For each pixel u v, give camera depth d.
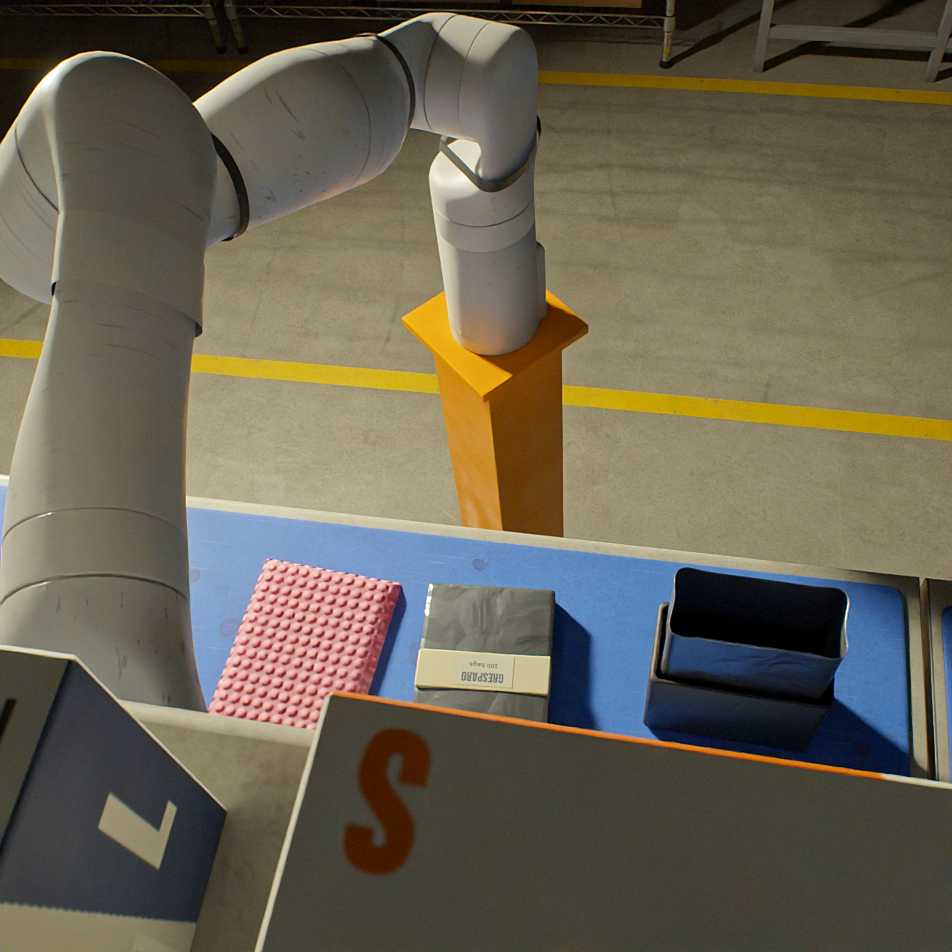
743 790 0.139
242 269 2.445
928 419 2.055
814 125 2.547
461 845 0.138
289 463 2.133
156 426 0.403
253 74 0.599
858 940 0.128
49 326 0.404
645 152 2.543
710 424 2.095
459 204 0.877
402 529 0.954
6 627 0.360
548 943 0.131
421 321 1.070
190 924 0.213
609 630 0.881
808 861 0.133
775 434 2.068
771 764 0.140
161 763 0.192
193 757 0.237
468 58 0.775
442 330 1.061
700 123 2.584
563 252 2.384
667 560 0.914
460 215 0.887
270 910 0.136
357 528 0.956
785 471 2.020
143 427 0.397
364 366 2.253
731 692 0.742
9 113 2.864
